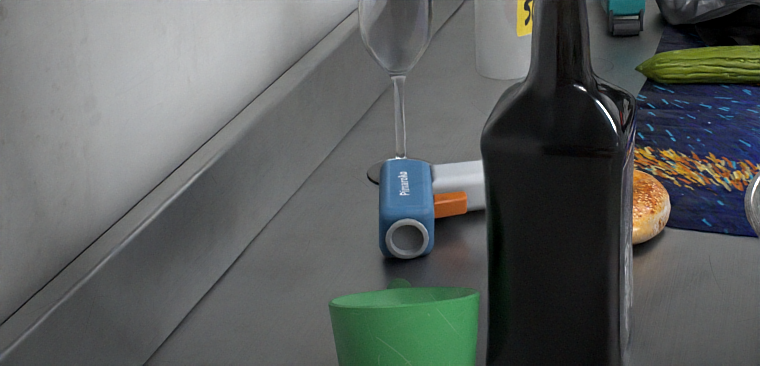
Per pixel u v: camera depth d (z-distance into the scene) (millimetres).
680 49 1369
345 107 1153
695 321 856
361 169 1093
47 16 737
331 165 1101
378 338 714
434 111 1215
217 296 895
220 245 913
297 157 1047
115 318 774
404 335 712
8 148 707
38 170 736
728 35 1403
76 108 772
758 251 947
